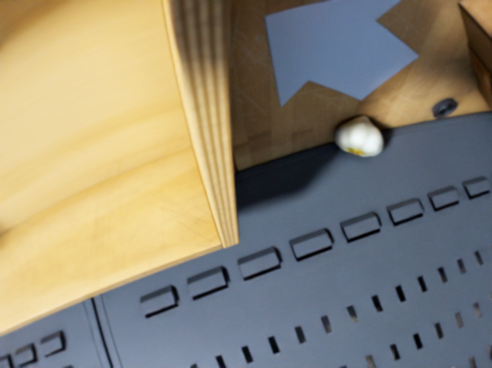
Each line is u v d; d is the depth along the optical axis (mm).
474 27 156
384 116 304
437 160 331
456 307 306
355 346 294
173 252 198
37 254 179
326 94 237
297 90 218
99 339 275
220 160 107
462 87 279
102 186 197
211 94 72
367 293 302
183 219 203
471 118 346
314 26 156
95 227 191
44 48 78
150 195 202
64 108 118
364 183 319
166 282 290
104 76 115
